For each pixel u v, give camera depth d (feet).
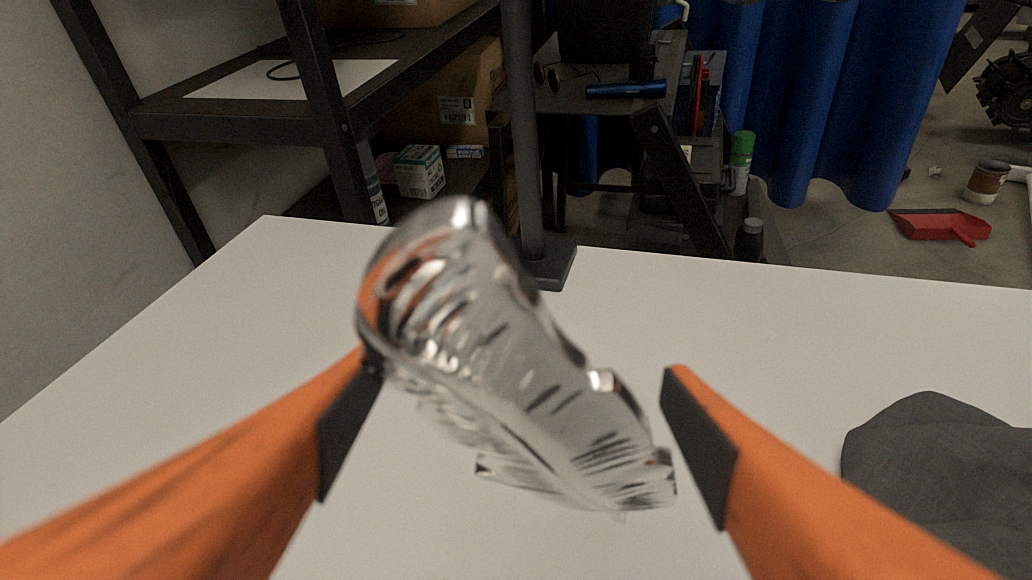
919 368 1.115
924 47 5.301
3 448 1.143
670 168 3.713
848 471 0.888
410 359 0.261
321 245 1.683
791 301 1.307
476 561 0.877
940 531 0.725
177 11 3.237
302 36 2.303
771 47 6.391
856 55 6.188
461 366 0.258
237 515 0.168
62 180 2.741
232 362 1.295
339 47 3.510
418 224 0.201
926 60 5.346
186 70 3.338
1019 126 7.479
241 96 2.896
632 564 0.854
